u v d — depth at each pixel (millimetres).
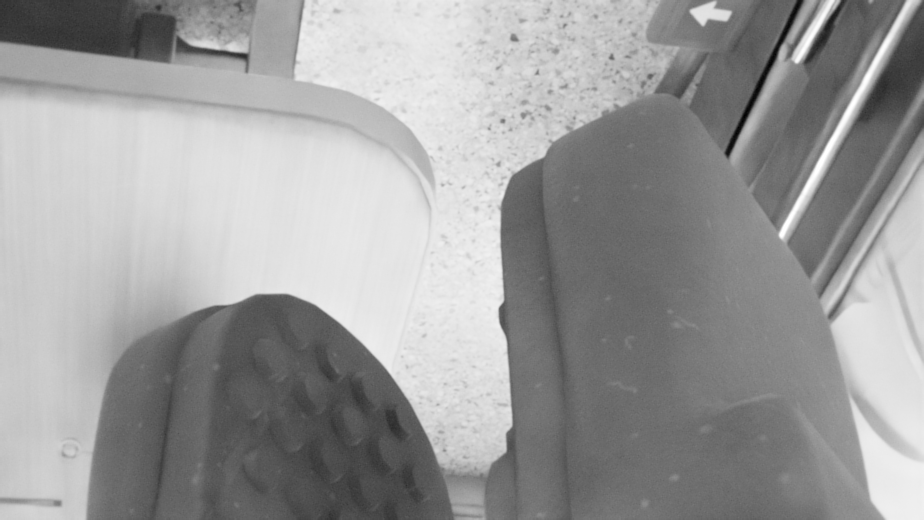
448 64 1443
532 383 72
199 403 86
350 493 95
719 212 79
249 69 1335
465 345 1786
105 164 425
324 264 464
